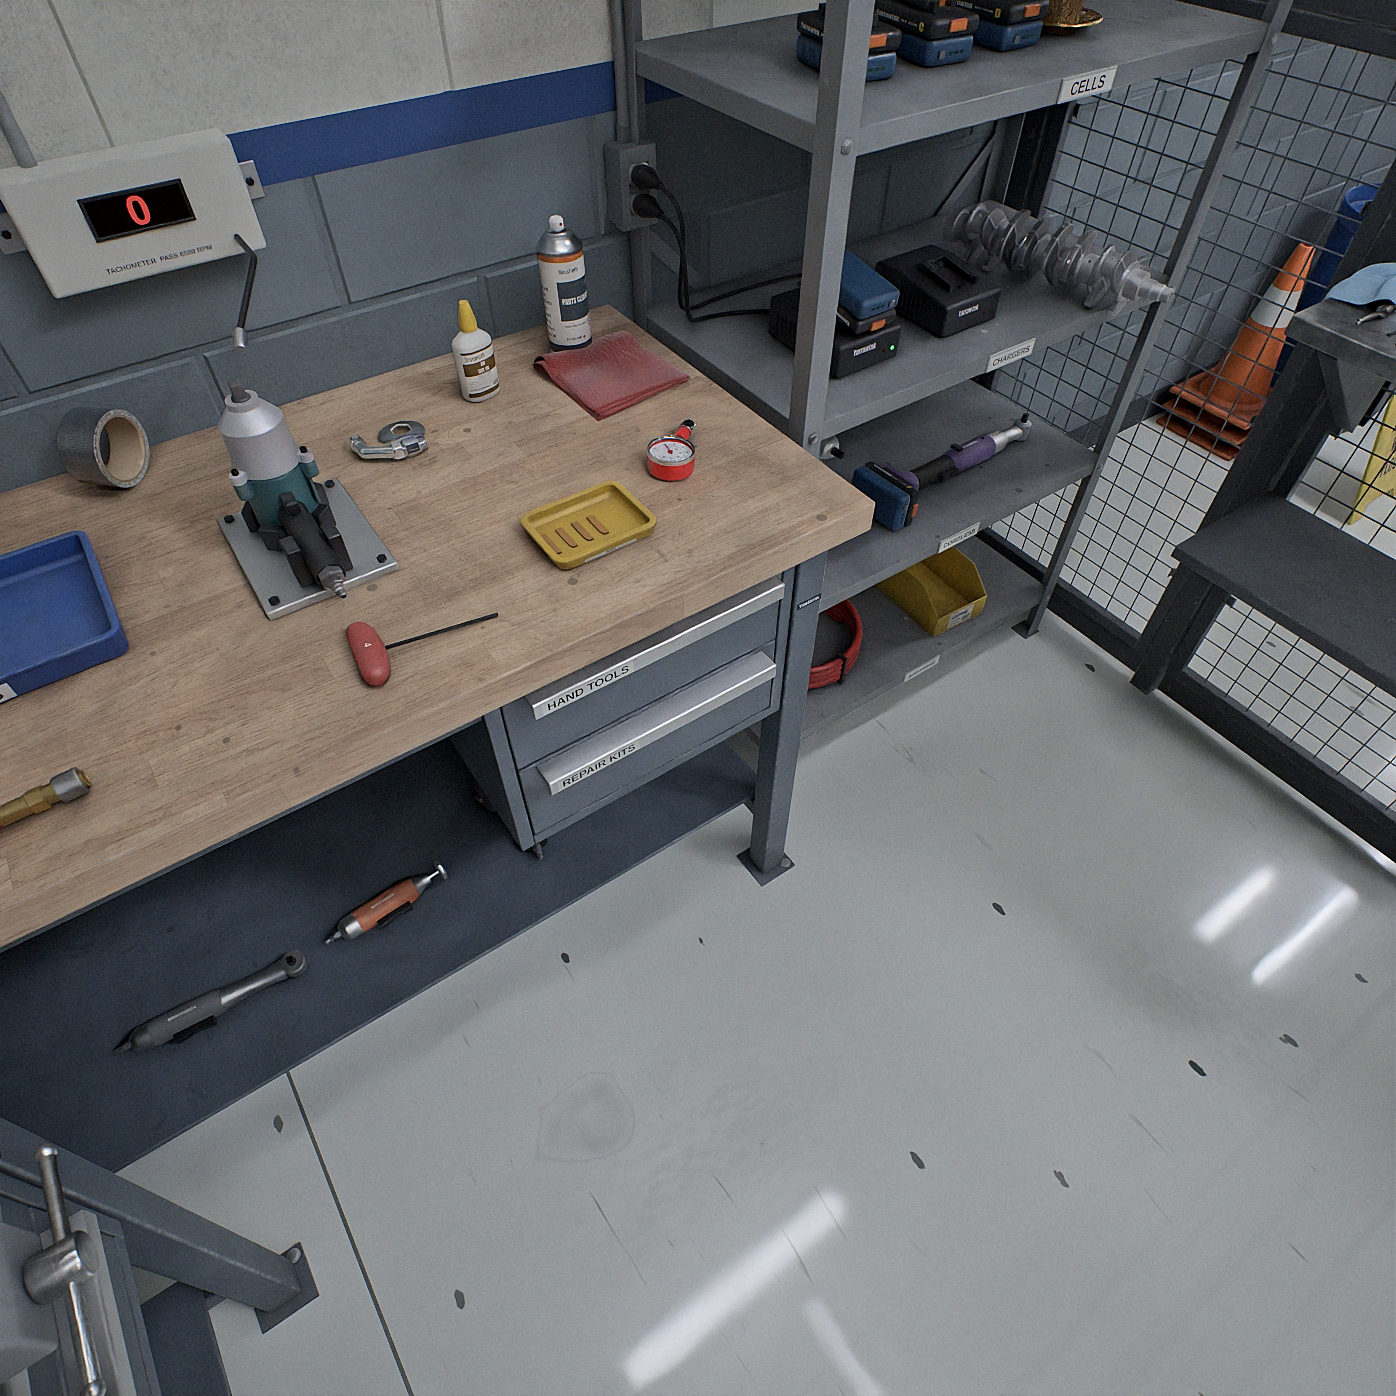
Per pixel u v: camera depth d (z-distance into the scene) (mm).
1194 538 1553
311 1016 1386
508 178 1238
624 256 1419
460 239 1254
